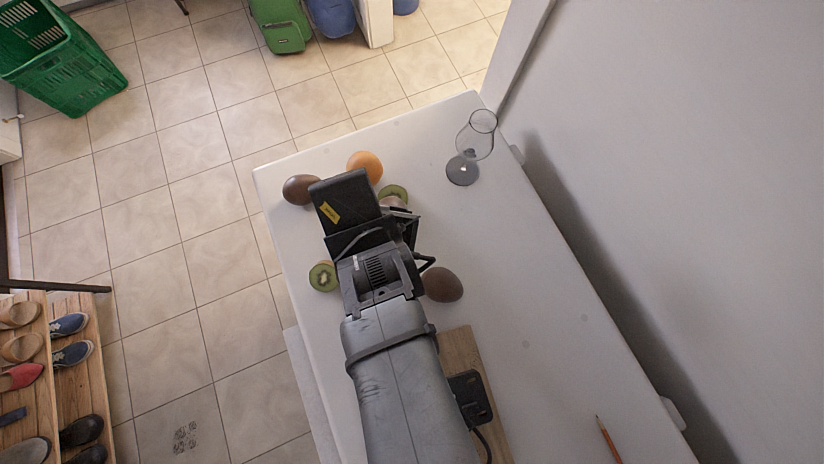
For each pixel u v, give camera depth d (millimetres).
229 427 1220
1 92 1603
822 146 279
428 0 1849
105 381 1217
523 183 589
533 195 582
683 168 398
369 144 616
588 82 482
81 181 1527
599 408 481
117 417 1233
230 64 1725
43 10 1629
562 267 543
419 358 171
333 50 1748
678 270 462
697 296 450
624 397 485
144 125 1616
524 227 564
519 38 567
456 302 527
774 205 326
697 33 331
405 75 1695
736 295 398
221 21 1814
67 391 1198
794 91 282
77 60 1469
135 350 1303
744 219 357
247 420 1226
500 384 491
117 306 1355
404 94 1660
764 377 406
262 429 1217
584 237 637
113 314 1346
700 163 377
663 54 369
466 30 1782
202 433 1215
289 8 1536
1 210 1487
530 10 516
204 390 1258
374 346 179
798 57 272
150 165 1550
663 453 463
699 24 326
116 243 1436
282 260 551
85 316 1254
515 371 496
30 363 1050
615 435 470
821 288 318
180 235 1445
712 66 330
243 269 1397
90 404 1185
